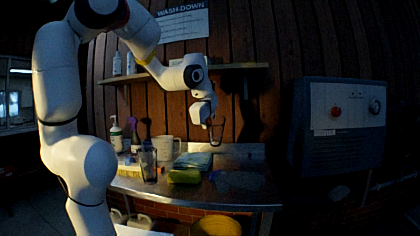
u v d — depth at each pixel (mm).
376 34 731
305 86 643
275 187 568
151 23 386
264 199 497
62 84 226
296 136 768
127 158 695
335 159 624
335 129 621
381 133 550
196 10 1028
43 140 234
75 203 241
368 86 556
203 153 917
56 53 206
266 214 486
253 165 817
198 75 588
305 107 651
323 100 624
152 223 875
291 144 855
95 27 250
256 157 937
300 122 709
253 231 991
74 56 251
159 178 694
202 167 768
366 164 582
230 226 878
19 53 1225
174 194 560
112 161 273
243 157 954
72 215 245
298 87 722
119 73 1077
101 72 1253
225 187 603
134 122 992
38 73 191
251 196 526
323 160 640
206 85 663
